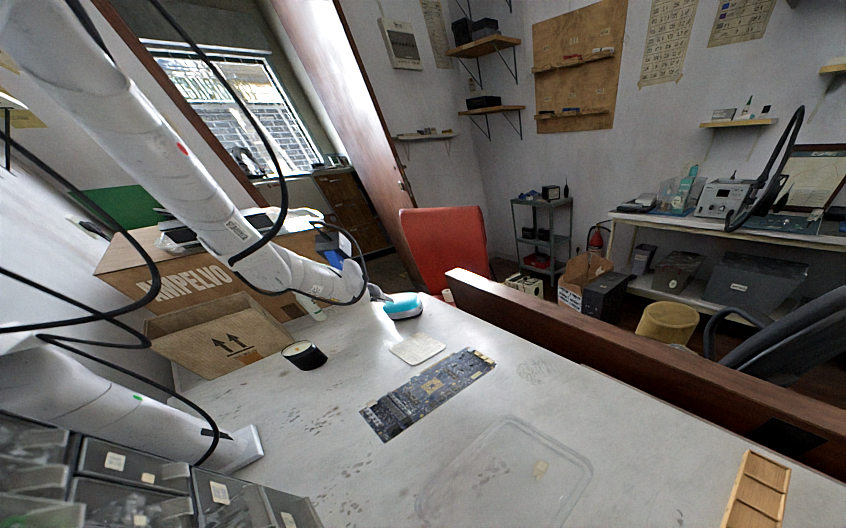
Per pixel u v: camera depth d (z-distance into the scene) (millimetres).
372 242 3383
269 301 785
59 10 189
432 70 1993
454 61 2068
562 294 1927
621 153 1796
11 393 266
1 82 1025
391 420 349
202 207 286
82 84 205
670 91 1462
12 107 882
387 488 399
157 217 1354
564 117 1863
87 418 301
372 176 1843
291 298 820
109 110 215
